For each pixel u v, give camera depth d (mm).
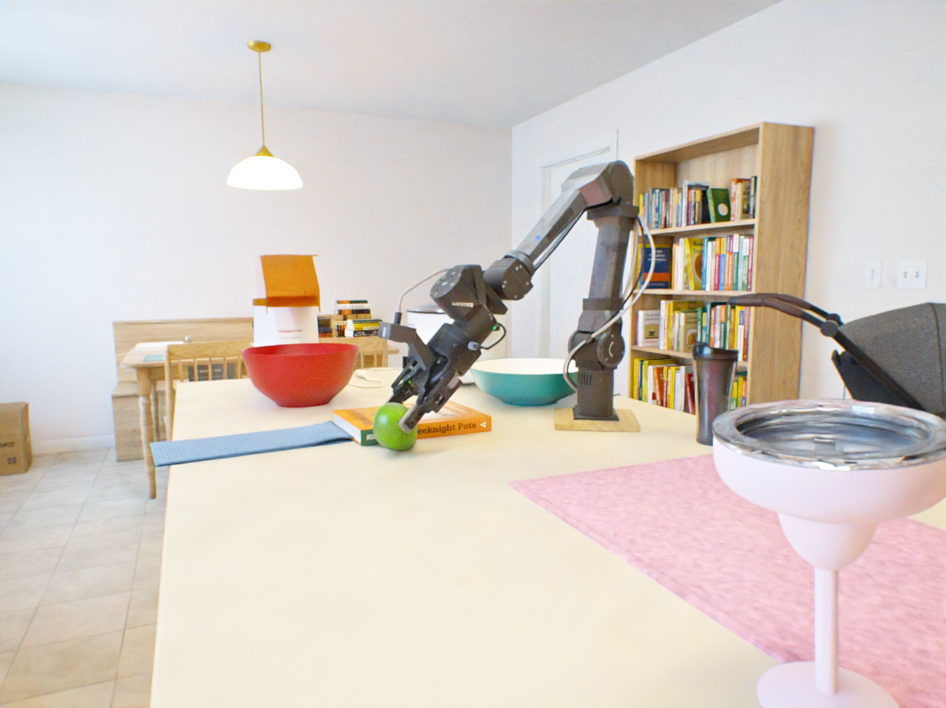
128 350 4623
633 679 424
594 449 991
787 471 326
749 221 2931
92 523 3209
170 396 3124
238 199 4827
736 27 3323
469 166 5495
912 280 2589
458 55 3773
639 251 3691
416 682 423
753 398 2995
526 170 5417
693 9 3152
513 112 5086
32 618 2308
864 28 2712
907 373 1927
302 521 707
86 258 4496
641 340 3721
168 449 992
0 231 4289
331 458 954
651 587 550
